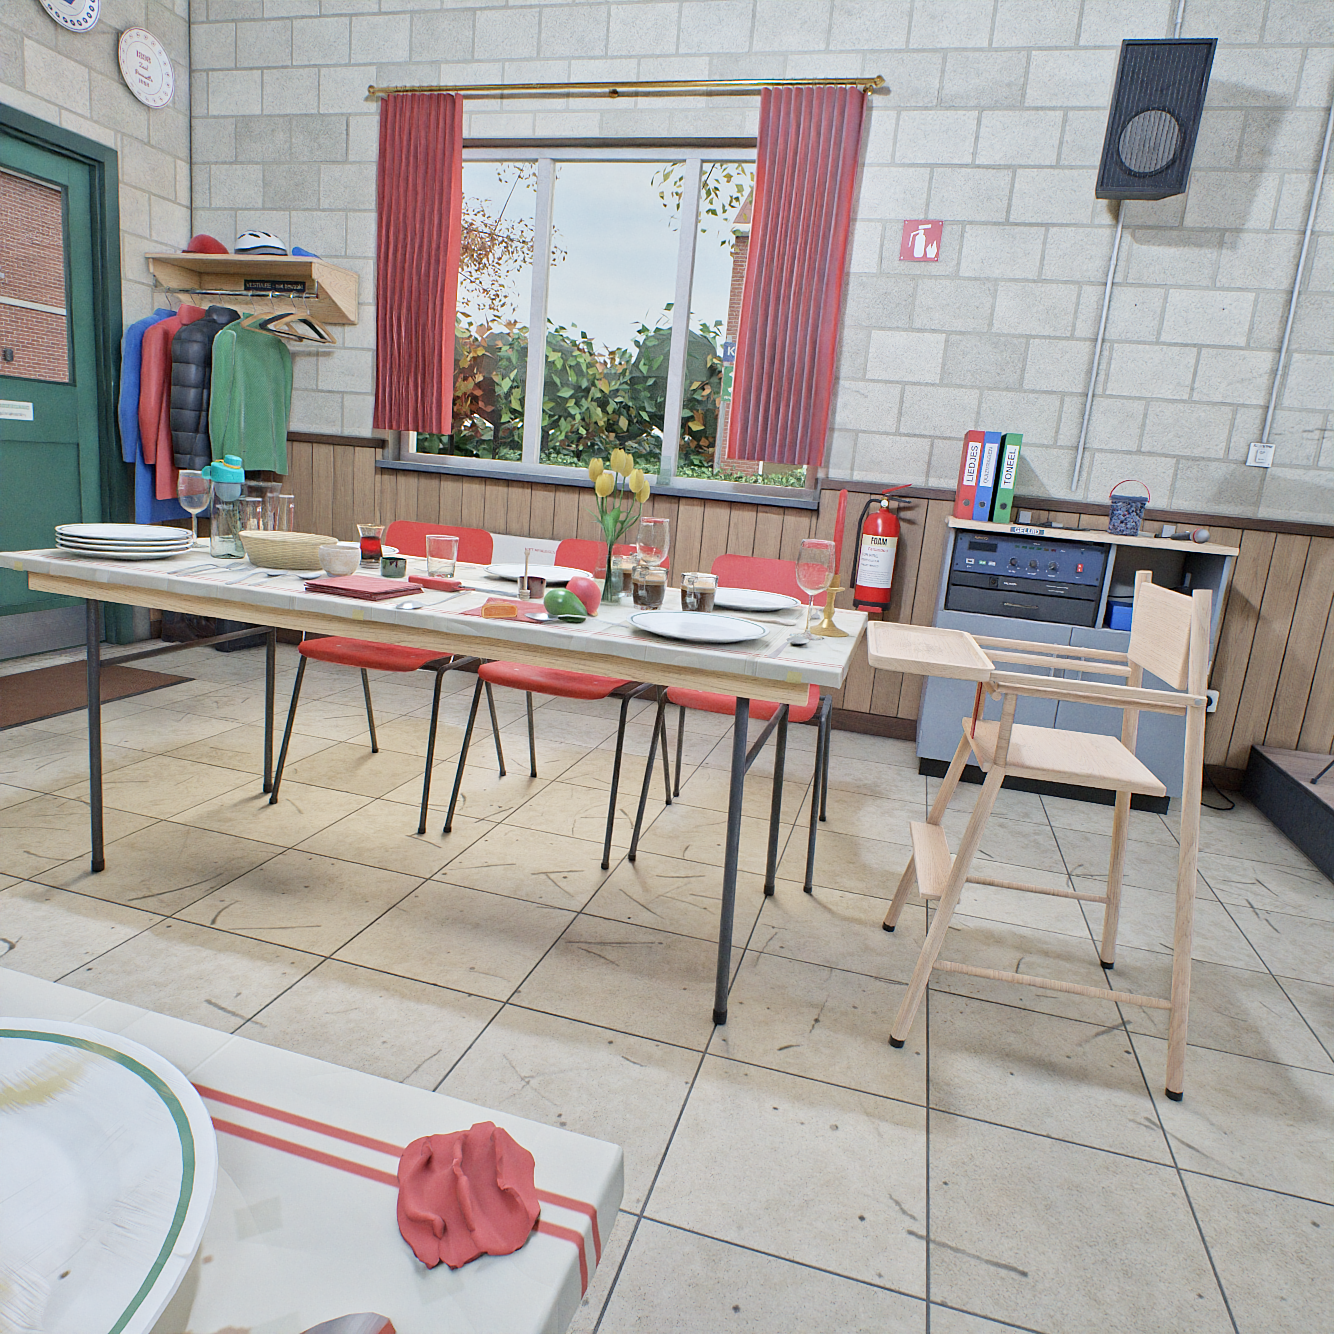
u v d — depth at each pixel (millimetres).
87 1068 405
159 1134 371
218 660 4146
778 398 3638
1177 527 3434
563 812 2739
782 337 3578
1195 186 3224
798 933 2137
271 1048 459
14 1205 343
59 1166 363
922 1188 1386
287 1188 374
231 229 4269
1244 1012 1960
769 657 1558
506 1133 413
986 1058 1723
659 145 3779
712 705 2376
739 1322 1139
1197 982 2070
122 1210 338
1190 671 1563
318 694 3747
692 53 3590
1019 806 3152
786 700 1561
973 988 1965
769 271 3551
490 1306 330
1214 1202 1406
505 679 2443
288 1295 327
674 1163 1394
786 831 2747
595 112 3731
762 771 3282
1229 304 3263
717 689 1591
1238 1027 1900
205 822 2443
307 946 1895
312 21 3977
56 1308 301
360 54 3947
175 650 2237
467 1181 367
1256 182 3174
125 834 2327
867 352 3624
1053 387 3467
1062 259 3379
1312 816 2908
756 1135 1469
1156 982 2054
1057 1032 1827
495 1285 339
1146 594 1816
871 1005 1867
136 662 3985
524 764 3129
